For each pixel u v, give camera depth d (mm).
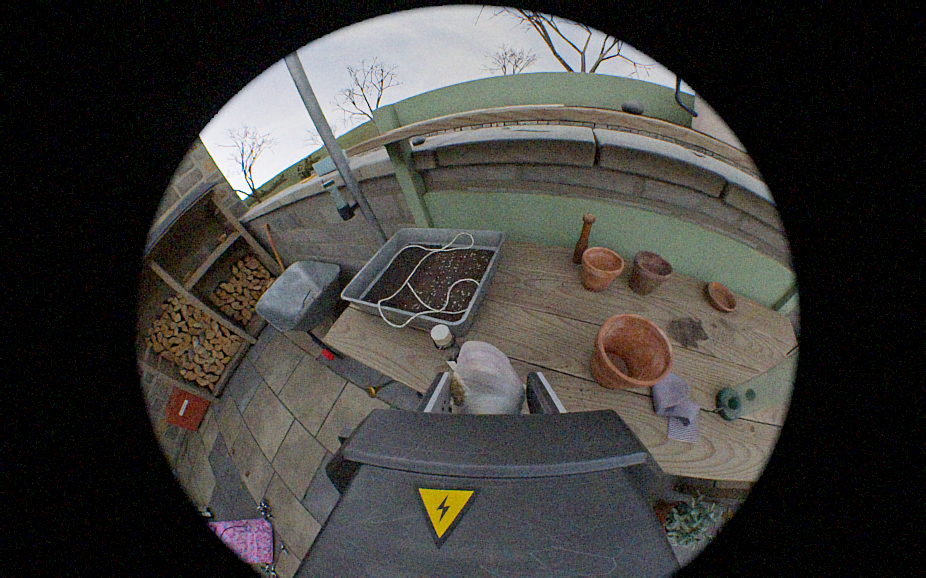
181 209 781
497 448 53
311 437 1173
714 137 122
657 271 378
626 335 302
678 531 388
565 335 390
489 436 58
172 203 829
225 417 1365
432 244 595
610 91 208
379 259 550
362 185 708
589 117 197
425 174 590
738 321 301
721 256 329
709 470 183
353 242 1106
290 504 891
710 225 326
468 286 465
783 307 240
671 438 239
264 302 1346
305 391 1401
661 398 268
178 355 1186
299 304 1497
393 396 1270
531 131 433
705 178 242
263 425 1270
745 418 197
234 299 1794
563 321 409
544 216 519
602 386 316
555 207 483
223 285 1623
